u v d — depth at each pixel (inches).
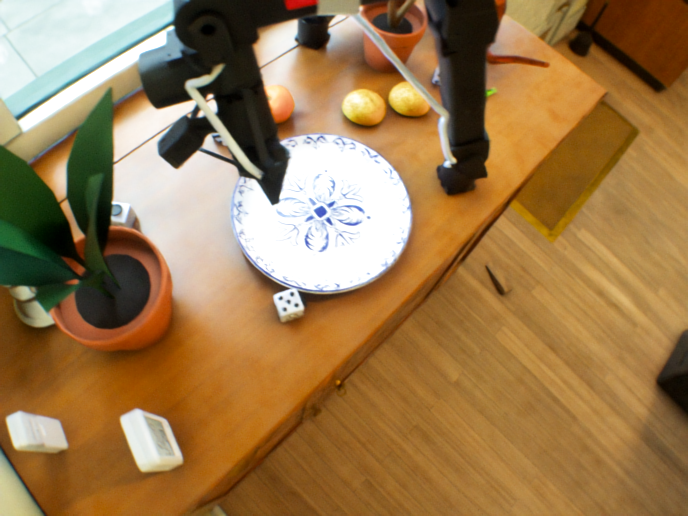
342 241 27.94
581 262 74.75
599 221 78.43
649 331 70.87
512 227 76.12
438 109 22.22
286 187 29.08
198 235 27.70
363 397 63.27
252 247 26.95
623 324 70.96
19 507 19.48
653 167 85.14
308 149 30.18
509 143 32.67
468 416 63.37
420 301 62.09
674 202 82.22
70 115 28.82
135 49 30.27
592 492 60.18
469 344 67.53
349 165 30.11
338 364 25.42
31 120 27.30
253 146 20.45
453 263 51.97
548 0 75.05
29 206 16.12
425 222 29.40
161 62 16.86
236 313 26.03
